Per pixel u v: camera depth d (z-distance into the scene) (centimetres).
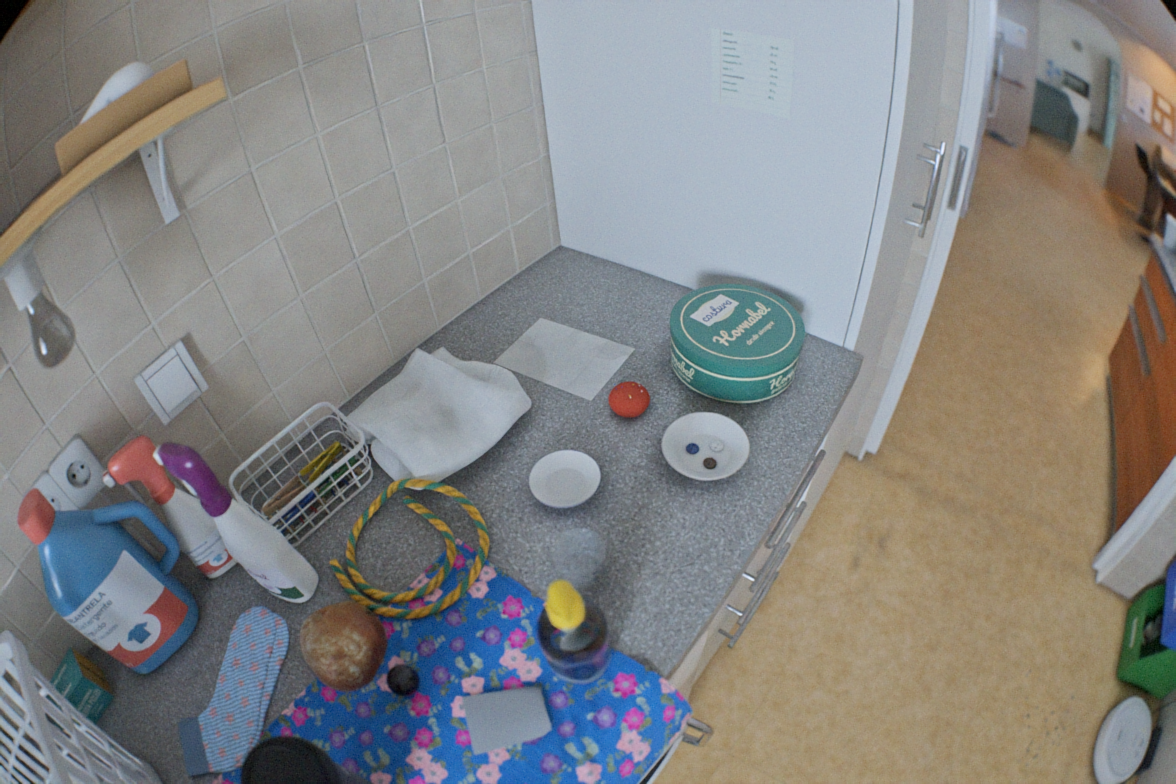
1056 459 165.8
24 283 27.2
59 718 25.5
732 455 68.9
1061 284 248.2
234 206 54.7
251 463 71.6
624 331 89.0
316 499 63.6
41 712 21.6
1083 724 95.5
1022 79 392.9
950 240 116.8
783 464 68.6
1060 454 167.1
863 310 77.0
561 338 88.8
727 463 68.3
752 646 138.2
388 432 69.7
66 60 24.0
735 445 69.6
